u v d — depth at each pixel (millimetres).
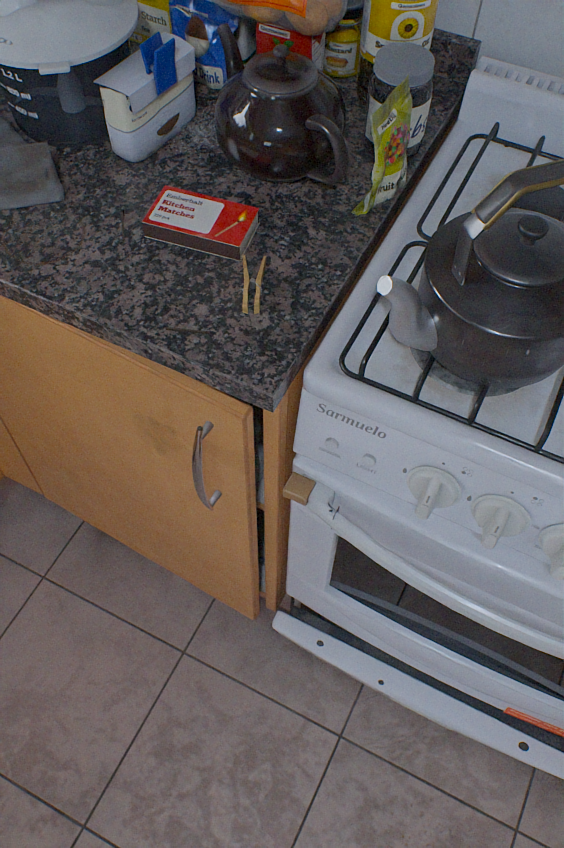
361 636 1150
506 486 712
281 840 1251
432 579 780
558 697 1008
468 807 1281
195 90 959
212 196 850
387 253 810
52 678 1391
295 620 1197
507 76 910
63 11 781
